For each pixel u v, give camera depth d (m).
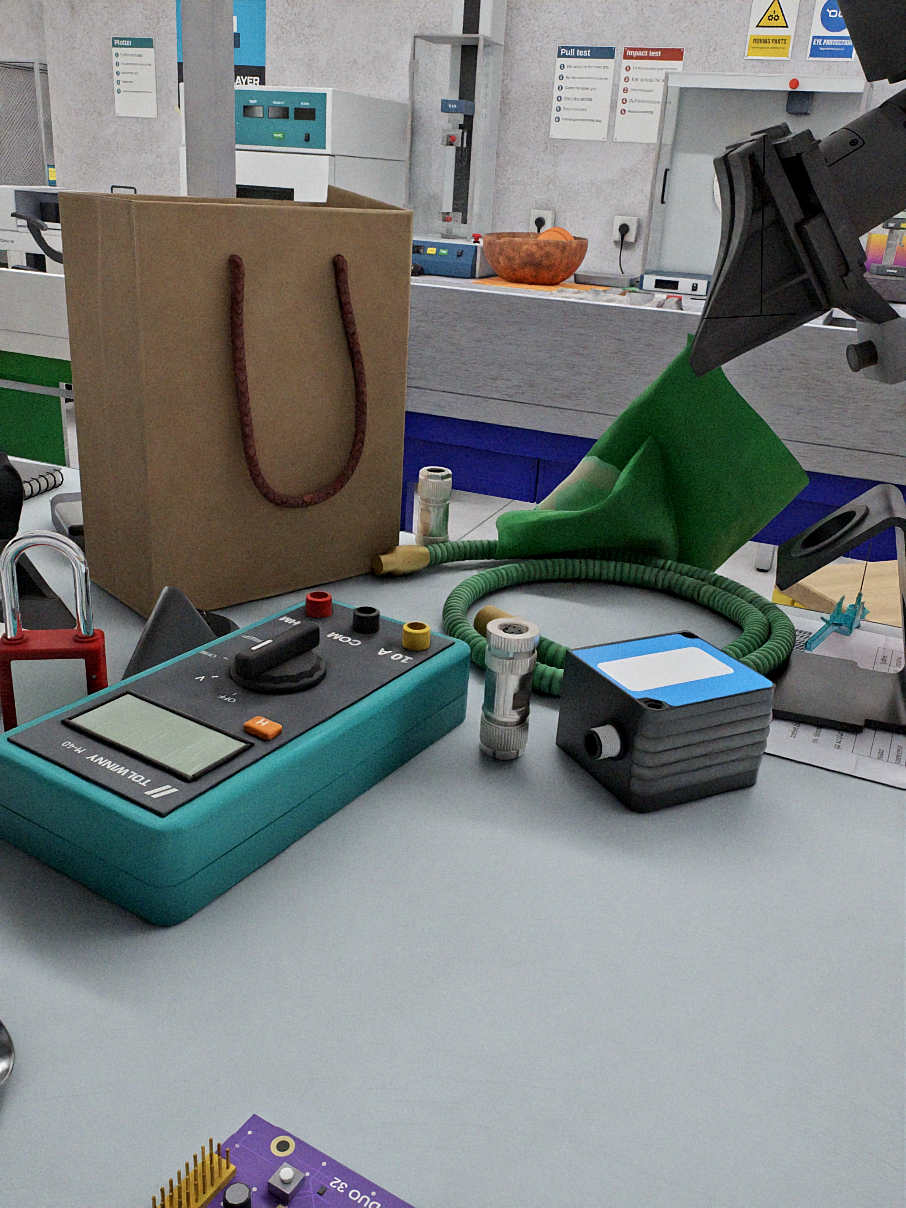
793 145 0.539
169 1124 0.257
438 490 0.622
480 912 0.338
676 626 0.570
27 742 0.347
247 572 0.556
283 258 0.510
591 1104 0.270
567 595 0.603
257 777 0.339
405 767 0.418
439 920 0.333
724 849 0.379
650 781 0.392
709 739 0.397
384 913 0.335
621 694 0.394
